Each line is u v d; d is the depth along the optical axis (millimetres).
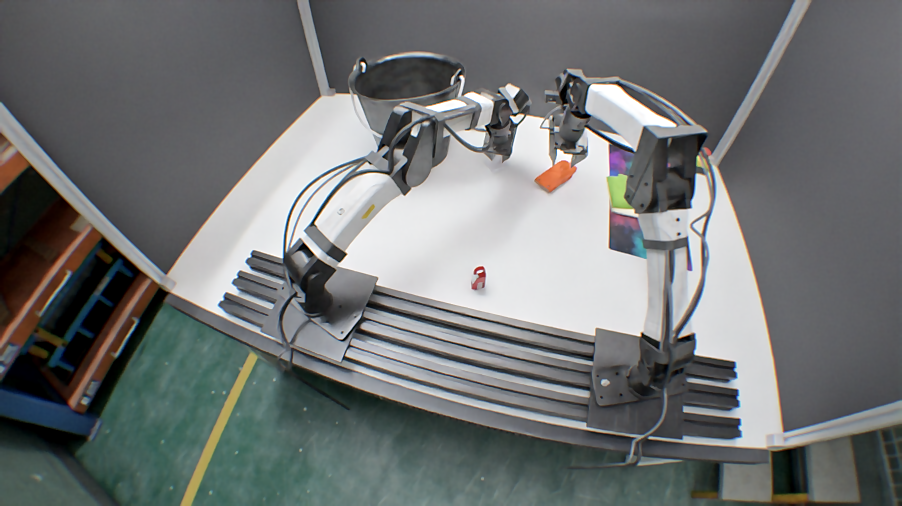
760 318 655
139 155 590
